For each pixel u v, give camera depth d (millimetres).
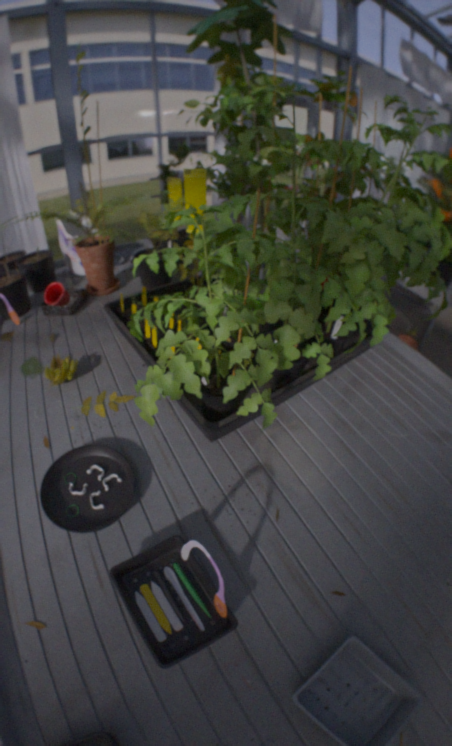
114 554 606
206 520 664
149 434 858
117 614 506
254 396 628
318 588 525
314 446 798
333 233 515
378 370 1018
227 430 821
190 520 665
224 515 671
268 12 576
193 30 688
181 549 592
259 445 813
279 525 641
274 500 690
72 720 330
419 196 692
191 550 611
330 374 1012
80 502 698
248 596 528
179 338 587
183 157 1383
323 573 545
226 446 817
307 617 480
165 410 923
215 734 320
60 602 520
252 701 365
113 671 418
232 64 796
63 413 926
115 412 924
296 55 1829
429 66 1981
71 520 661
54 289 1357
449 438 763
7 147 1540
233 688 391
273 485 721
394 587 490
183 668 426
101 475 745
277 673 402
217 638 430
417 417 840
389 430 814
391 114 2381
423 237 644
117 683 400
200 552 607
